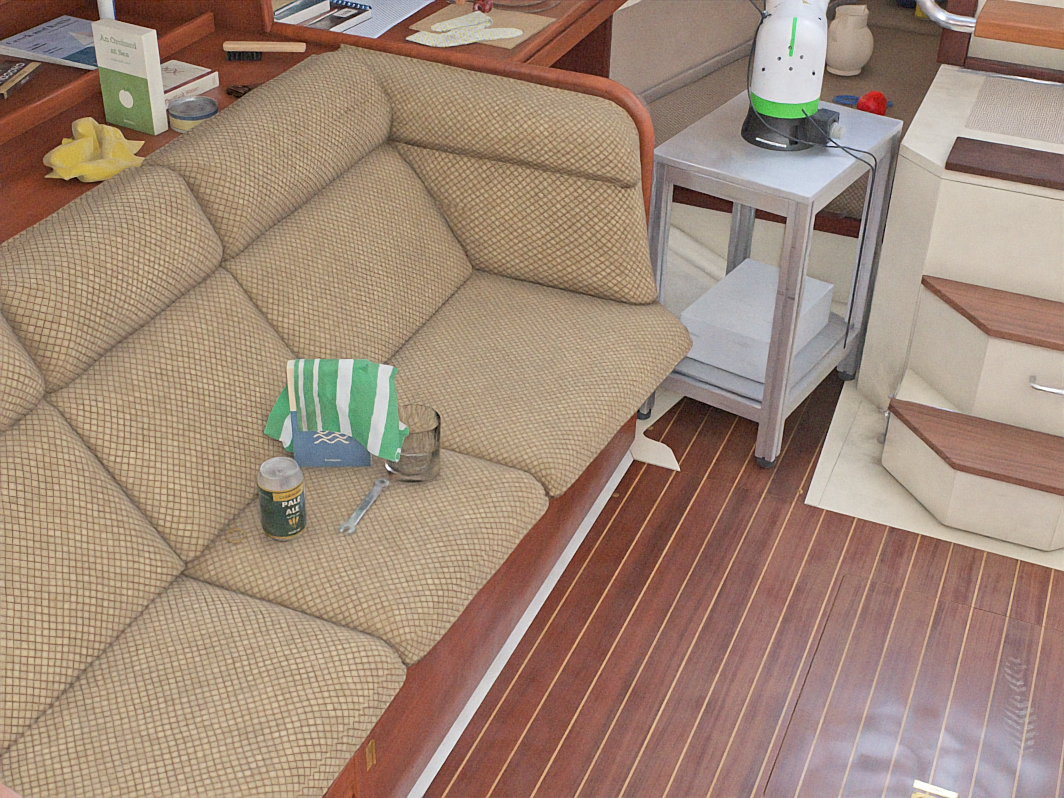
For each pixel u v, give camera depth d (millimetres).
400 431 2150
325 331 2388
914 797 2232
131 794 1674
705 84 3797
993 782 2262
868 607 2606
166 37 2762
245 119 2388
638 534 2771
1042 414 2788
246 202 2299
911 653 2507
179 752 1732
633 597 2615
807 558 2720
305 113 2477
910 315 2986
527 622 2553
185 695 1811
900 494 2898
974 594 2643
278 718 1786
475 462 2261
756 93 2763
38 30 2833
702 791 2234
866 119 2924
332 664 1869
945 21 3026
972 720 2374
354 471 2224
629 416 2472
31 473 1881
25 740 1740
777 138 2769
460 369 2475
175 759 1723
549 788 2233
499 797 2215
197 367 2155
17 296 1916
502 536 2147
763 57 2715
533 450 2293
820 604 2610
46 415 1946
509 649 2493
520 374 2470
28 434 1913
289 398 2155
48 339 1939
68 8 2980
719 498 2873
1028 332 2714
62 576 1849
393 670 1908
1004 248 2824
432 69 2725
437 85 2687
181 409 2100
